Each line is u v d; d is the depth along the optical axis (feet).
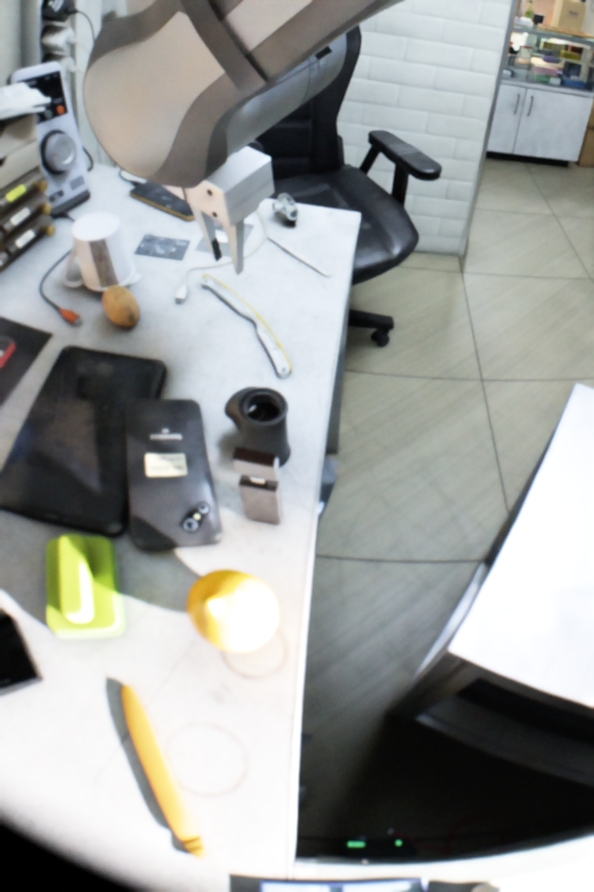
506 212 8.254
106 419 0.981
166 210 2.188
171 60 0.588
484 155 6.259
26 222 1.551
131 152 0.644
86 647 0.372
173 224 2.115
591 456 1.439
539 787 0.758
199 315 1.588
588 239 7.713
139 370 1.209
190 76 0.591
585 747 0.874
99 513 0.697
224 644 0.461
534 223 8.008
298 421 1.251
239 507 0.898
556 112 10.367
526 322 5.381
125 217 2.038
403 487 2.971
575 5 11.184
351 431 3.433
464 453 3.406
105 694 0.289
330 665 1.464
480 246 6.994
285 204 2.377
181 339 1.439
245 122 0.758
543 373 4.542
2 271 1.361
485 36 5.882
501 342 4.964
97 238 1.438
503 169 10.226
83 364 1.132
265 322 1.661
